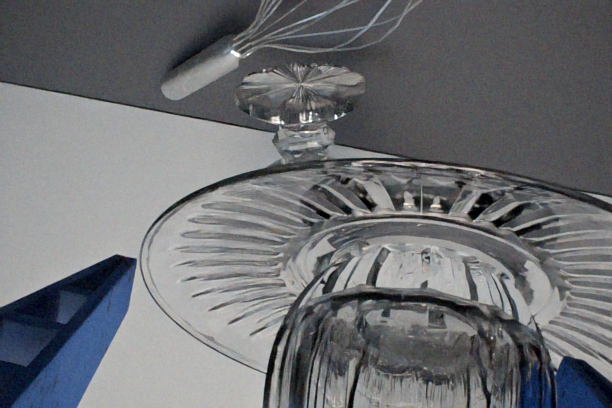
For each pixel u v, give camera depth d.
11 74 0.637
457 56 0.488
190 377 0.569
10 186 0.619
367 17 0.470
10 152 0.630
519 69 0.487
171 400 0.563
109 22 0.533
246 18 0.496
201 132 0.638
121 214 0.612
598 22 0.430
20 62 0.614
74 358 0.113
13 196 0.616
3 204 0.614
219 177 0.624
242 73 0.561
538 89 0.504
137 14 0.517
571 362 0.147
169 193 0.619
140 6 0.507
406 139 0.604
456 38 0.471
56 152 0.630
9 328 0.109
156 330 0.581
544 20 0.438
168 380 0.568
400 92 0.542
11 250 0.601
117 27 0.537
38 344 0.110
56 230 0.607
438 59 0.495
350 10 0.466
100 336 0.129
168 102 0.627
